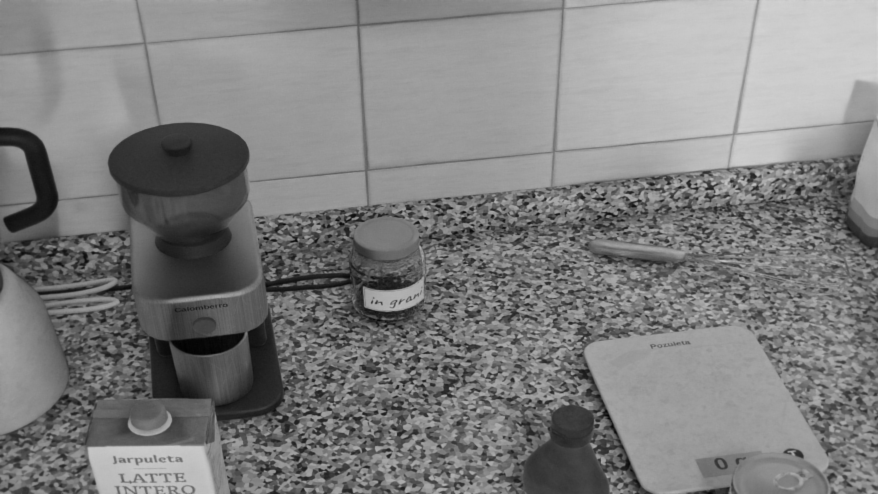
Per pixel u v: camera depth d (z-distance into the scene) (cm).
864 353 138.0
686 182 155.0
